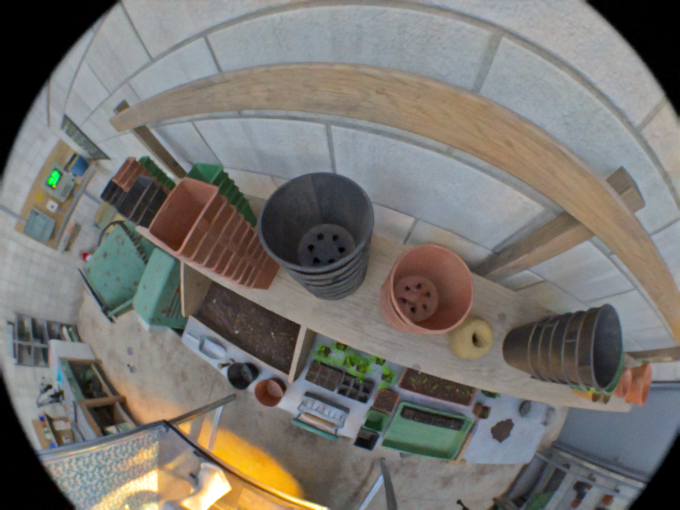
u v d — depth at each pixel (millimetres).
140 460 485
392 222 512
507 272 352
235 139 384
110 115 283
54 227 1020
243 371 845
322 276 192
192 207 232
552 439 1257
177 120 333
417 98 132
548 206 239
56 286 1228
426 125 155
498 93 138
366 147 313
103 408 1094
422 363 373
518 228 320
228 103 186
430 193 359
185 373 1627
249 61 182
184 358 1671
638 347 317
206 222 189
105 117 288
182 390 1572
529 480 1052
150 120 225
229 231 235
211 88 160
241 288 422
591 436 799
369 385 826
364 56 159
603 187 92
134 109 187
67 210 1215
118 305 723
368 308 405
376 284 418
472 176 276
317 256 262
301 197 221
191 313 878
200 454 683
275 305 410
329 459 1417
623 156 80
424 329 220
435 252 258
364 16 105
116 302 705
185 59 159
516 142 123
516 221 308
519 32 59
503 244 389
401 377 786
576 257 278
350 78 132
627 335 335
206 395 1572
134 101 243
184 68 179
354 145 318
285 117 299
